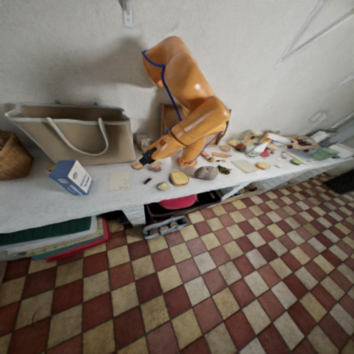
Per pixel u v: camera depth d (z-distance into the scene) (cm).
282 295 92.9
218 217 132.4
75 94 49.4
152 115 67.1
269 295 91.7
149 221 117.1
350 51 68.8
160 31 41.6
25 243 62.7
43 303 72.0
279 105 89.5
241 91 70.4
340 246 131.1
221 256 105.4
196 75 23.7
